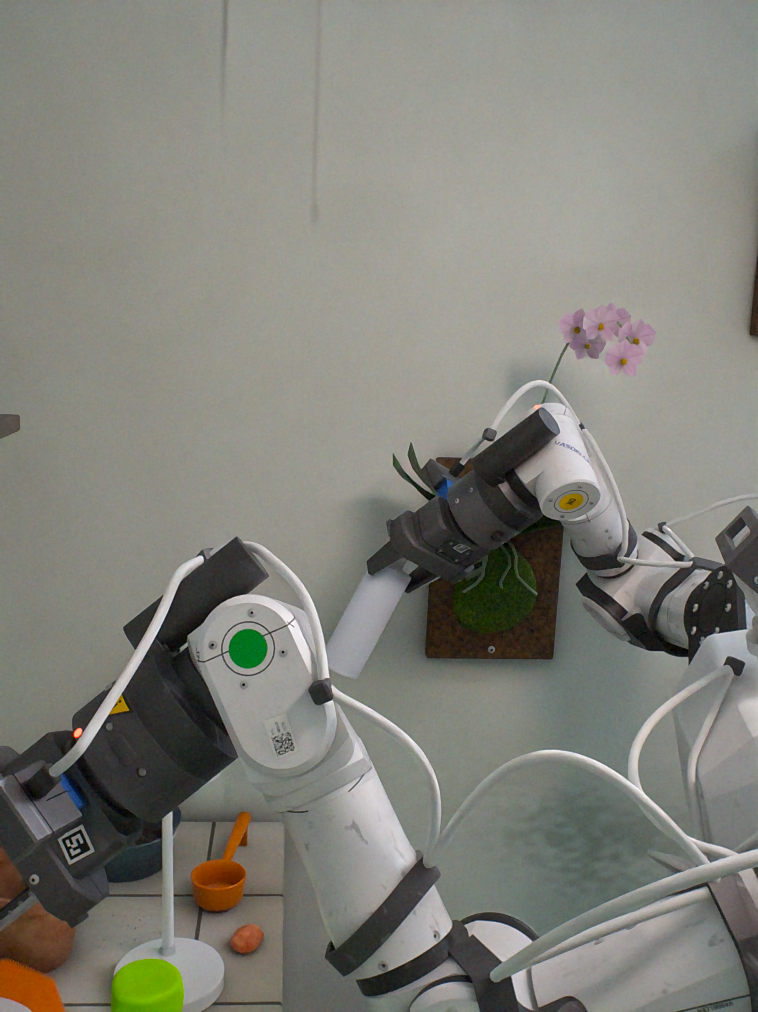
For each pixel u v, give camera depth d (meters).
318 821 0.593
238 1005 1.029
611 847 1.480
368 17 1.221
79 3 1.191
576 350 1.196
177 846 1.331
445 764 1.430
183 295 1.270
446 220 1.278
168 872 1.054
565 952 0.582
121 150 1.229
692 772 0.707
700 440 1.364
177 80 1.218
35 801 0.548
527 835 1.464
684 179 1.291
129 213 1.244
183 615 0.630
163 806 0.611
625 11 1.243
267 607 0.587
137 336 1.276
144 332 1.275
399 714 1.409
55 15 1.191
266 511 1.335
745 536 0.746
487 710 1.419
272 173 1.249
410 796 1.436
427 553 1.124
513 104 1.255
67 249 1.247
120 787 0.593
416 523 1.129
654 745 1.451
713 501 1.383
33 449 1.293
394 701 1.404
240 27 1.211
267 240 1.265
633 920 0.531
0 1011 0.562
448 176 1.267
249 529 1.338
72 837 0.605
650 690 1.433
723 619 0.924
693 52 1.260
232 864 1.230
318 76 1.230
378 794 0.611
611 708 1.434
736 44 1.262
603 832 1.473
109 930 1.143
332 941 0.601
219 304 1.276
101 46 1.202
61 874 0.600
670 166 1.287
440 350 1.311
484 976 0.534
